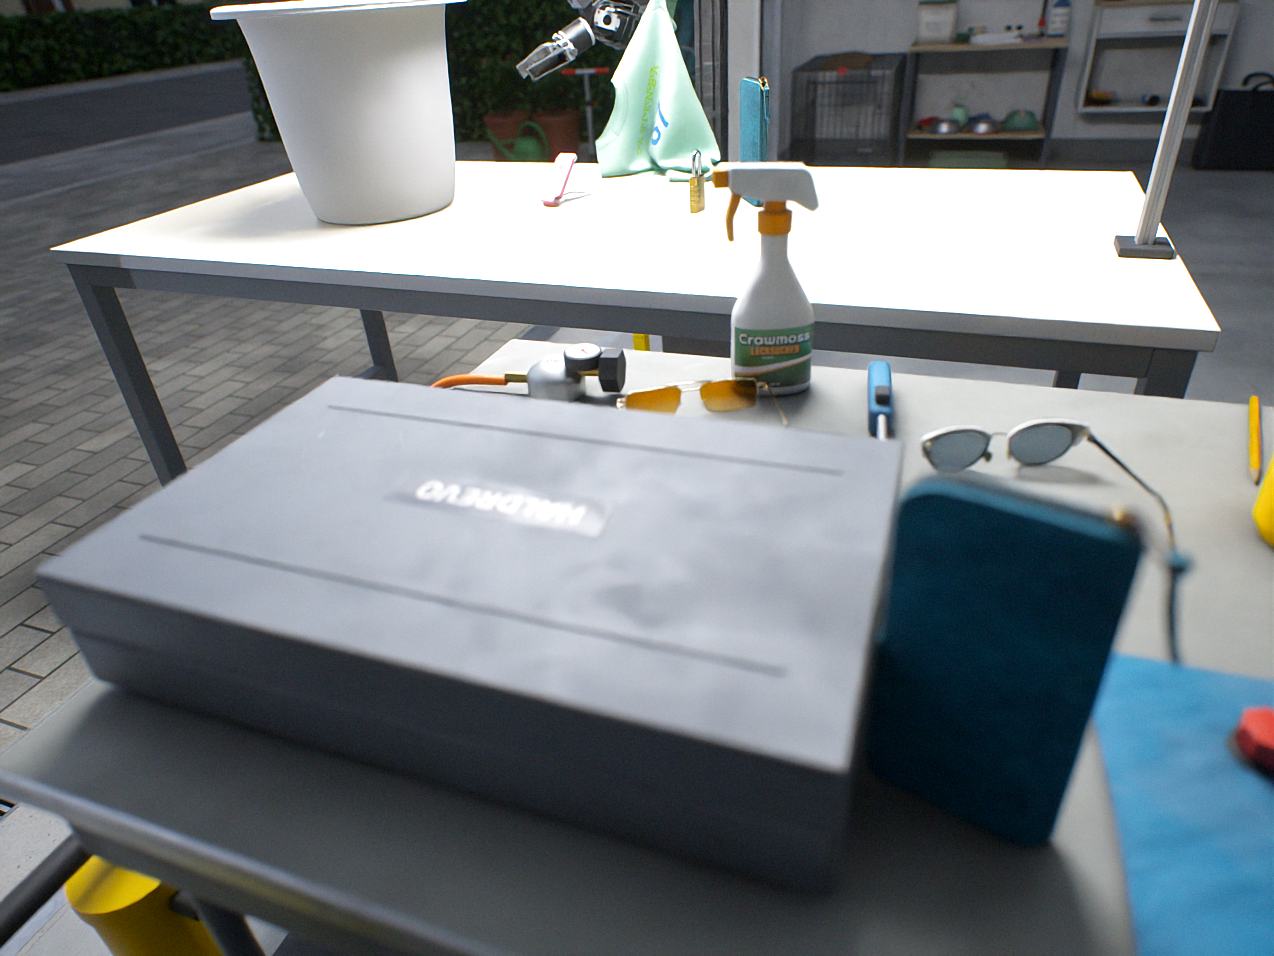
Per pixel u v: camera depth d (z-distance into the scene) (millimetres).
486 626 415
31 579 1829
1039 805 382
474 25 6144
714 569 444
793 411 806
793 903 384
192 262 1286
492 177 1687
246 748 483
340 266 1200
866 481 509
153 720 506
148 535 502
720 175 739
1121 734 444
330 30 1214
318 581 455
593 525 485
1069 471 685
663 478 526
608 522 488
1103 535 307
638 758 370
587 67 6007
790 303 788
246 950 583
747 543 462
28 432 2474
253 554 479
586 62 6036
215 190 5497
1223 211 3715
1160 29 4125
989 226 1180
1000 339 914
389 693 413
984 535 333
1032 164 4741
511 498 516
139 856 494
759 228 765
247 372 2774
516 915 387
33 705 1494
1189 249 3292
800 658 383
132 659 490
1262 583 554
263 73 1299
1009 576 335
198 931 813
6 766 482
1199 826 393
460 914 389
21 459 2326
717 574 440
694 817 378
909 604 372
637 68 1530
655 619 412
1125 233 1115
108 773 473
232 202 1626
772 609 413
